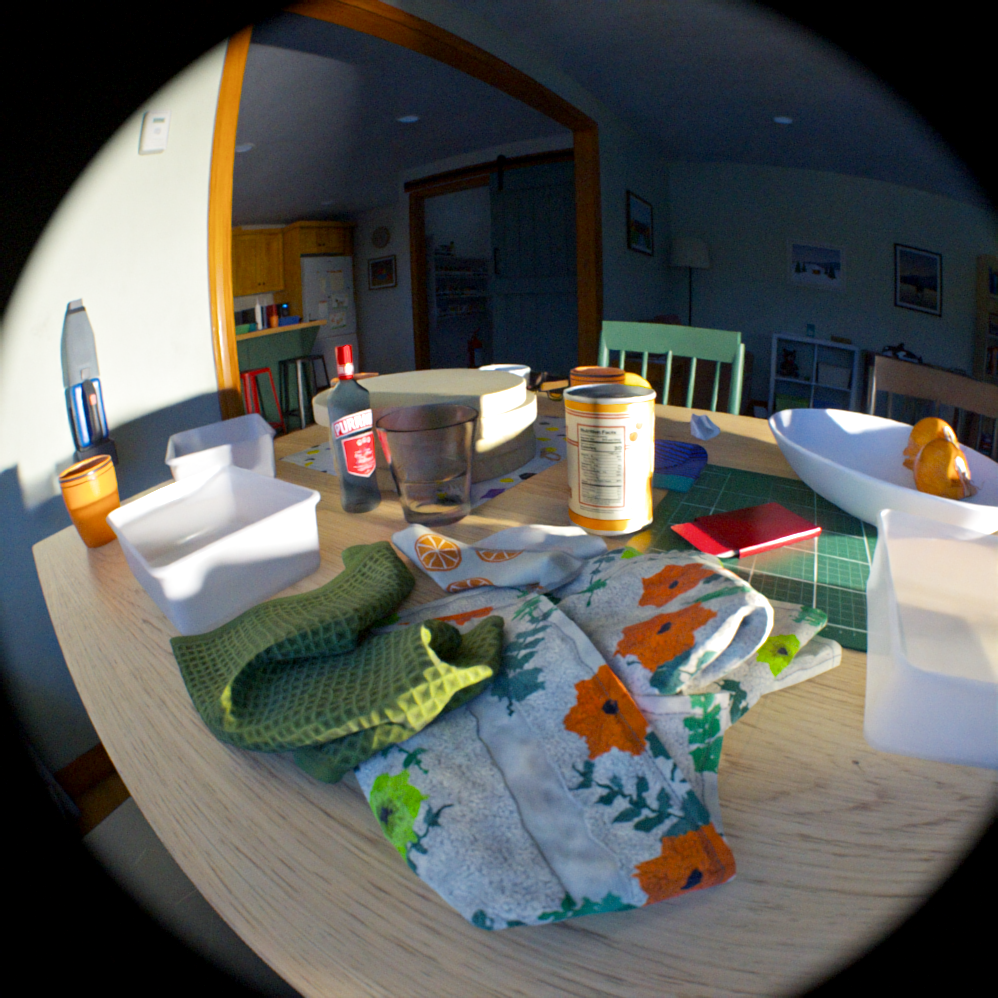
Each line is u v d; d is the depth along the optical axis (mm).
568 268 3581
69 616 272
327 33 1262
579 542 368
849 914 105
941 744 167
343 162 3373
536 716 189
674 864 130
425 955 114
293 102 1931
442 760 172
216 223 878
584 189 2601
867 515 368
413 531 357
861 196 2989
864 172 2747
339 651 231
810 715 210
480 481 520
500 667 220
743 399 3416
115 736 181
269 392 3722
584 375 634
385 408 456
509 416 517
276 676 219
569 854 134
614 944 118
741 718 217
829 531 392
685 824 144
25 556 626
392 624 293
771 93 1864
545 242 3579
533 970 110
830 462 363
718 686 213
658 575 265
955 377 784
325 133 2588
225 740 187
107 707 198
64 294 601
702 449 560
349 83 1869
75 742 717
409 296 4471
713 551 355
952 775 147
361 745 179
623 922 126
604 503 392
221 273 941
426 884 143
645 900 123
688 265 3738
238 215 4301
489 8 1272
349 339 6183
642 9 1232
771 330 3973
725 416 794
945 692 199
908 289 3101
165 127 621
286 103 1916
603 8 1260
